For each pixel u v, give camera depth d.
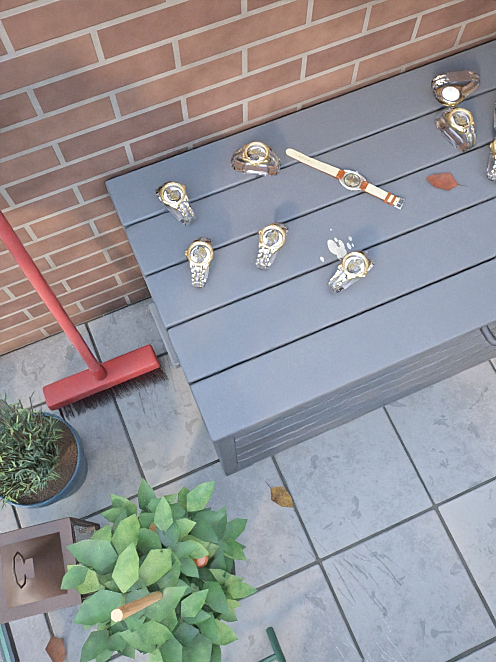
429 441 1.555
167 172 1.160
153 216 1.137
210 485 0.990
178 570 0.791
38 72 0.889
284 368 1.038
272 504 1.505
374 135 1.188
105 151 1.094
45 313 1.525
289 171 1.162
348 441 1.555
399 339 1.055
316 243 1.114
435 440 1.556
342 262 1.038
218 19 0.937
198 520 0.937
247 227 1.124
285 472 1.530
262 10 0.957
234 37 0.982
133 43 0.912
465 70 1.169
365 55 1.153
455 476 1.528
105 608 0.715
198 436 1.558
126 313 1.663
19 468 1.275
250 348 1.049
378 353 1.047
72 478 1.335
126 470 1.530
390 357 1.045
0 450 1.146
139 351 1.516
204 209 1.135
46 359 1.621
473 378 1.608
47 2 0.799
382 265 1.100
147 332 1.646
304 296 1.080
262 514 1.498
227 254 1.106
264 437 1.214
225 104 1.114
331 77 1.169
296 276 1.099
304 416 1.188
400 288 1.086
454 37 1.215
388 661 1.395
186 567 0.867
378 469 1.532
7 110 0.926
